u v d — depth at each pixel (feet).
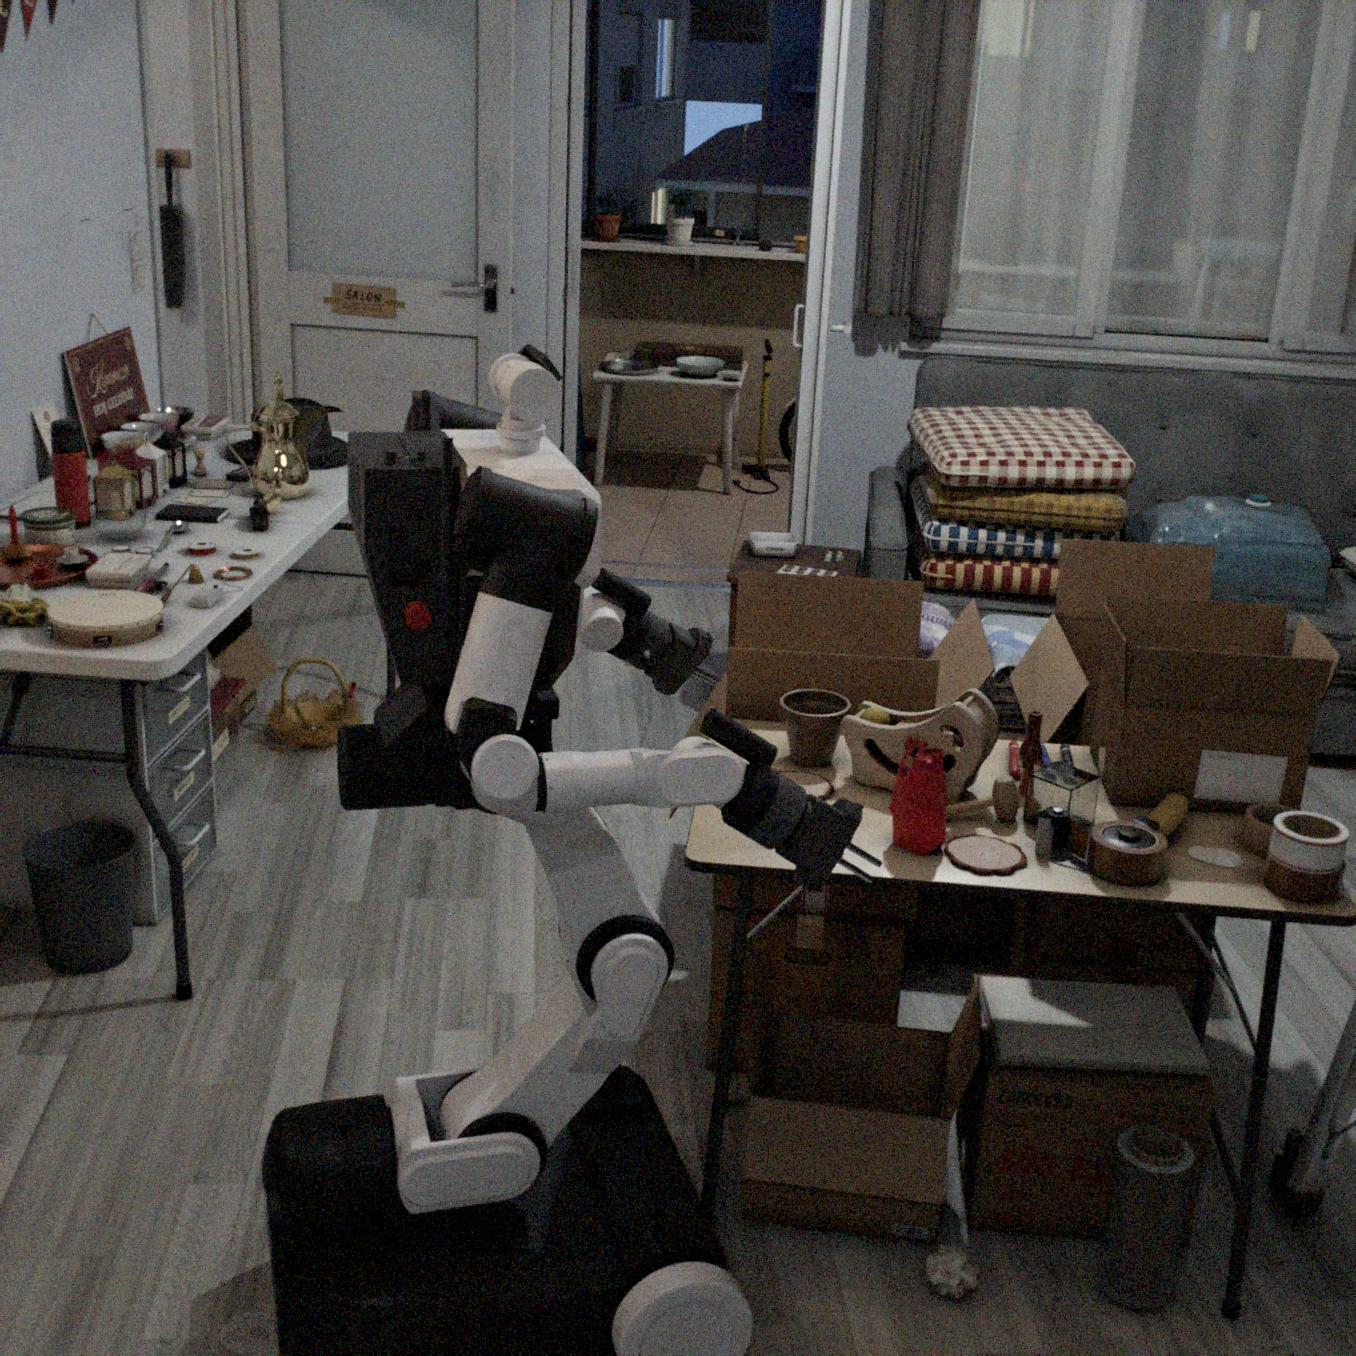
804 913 10.118
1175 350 18.283
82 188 14.001
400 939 11.869
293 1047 10.579
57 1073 10.210
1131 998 9.556
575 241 19.074
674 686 8.920
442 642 7.046
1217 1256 9.148
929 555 15.141
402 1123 8.081
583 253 24.872
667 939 7.988
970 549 14.911
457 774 7.414
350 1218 7.986
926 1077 9.743
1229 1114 10.375
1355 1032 9.243
